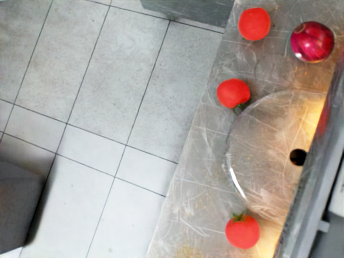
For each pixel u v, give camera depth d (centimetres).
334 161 25.0
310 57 71.8
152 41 180.9
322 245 24.7
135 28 184.2
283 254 27.1
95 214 176.9
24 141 192.5
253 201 69.7
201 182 79.3
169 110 174.0
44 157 188.1
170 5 152.5
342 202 22.7
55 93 191.3
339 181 24.5
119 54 184.6
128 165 175.8
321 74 75.6
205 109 81.2
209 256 76.8
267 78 78.5
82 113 185.7
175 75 175.5
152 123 175.4
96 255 174.0
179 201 80.0
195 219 78.6
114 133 179.8
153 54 179.9
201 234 77.8
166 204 80.7
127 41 184.4
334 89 28.6
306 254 24.7
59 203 182.6
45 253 181.0
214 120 80.3
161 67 177.9
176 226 79.4
